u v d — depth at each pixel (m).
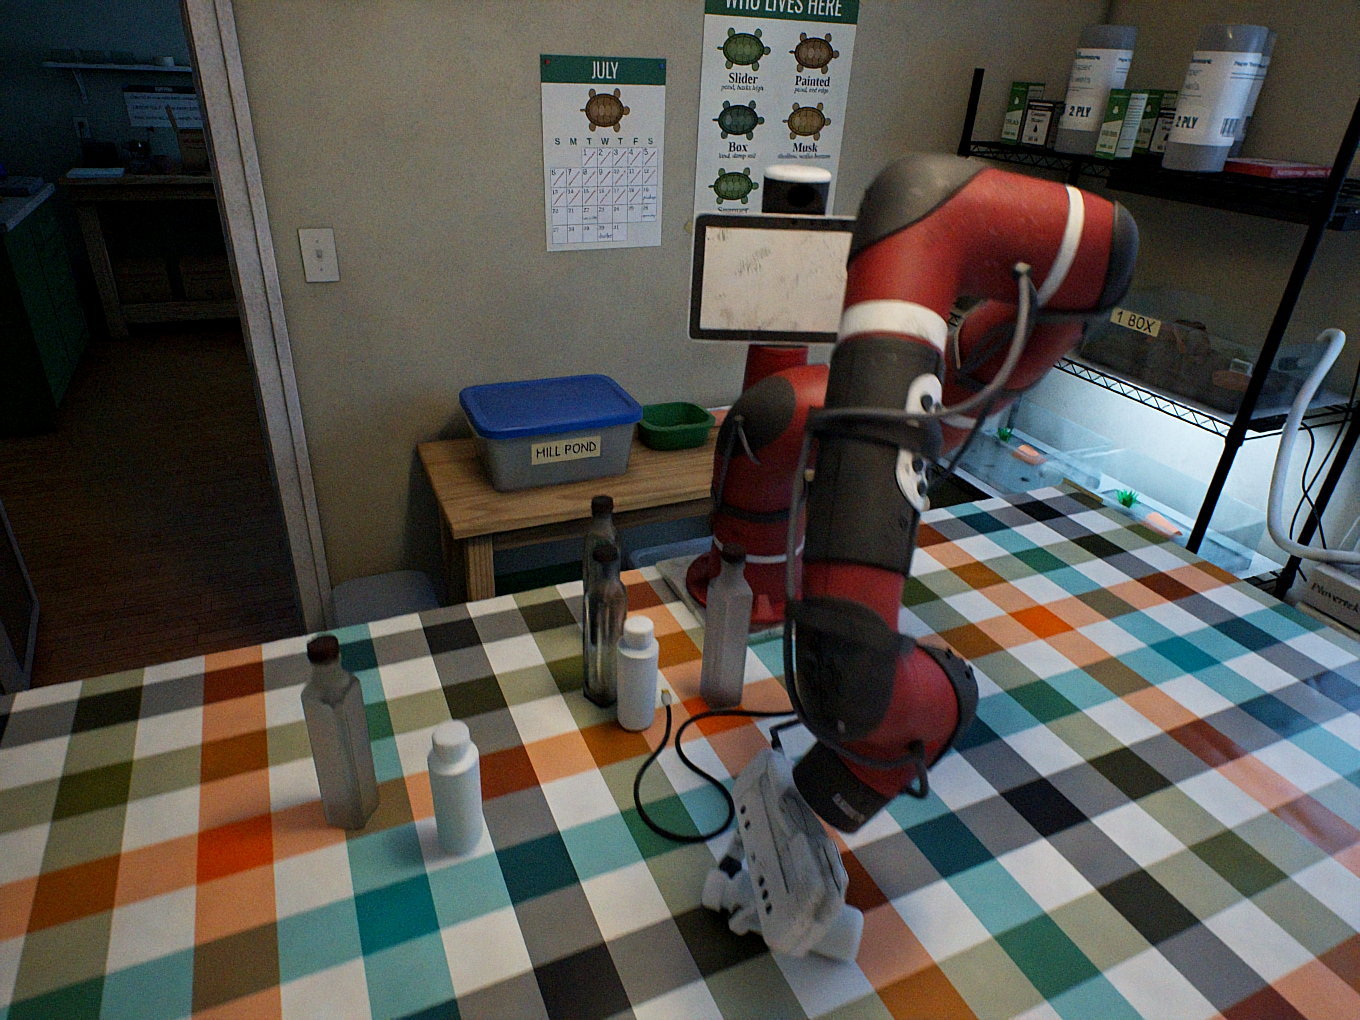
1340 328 1.994
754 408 1.076
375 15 1.708
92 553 2.960
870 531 0.638
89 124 4.950
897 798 0.982
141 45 4.885
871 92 2.220
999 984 0.788
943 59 2.261
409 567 2.297
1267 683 1.202
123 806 0.921
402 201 1.882
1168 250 2.349
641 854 0.897
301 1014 0.735
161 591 2.781
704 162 2.120
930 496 3.006
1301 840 0.955
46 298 3.930
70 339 4.239
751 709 1.104
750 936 0.819
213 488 3.418
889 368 0.661
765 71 2.079
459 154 1.886
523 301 2.095
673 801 0.962
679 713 1.091
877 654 0.627
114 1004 0.735
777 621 1.246
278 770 0.976
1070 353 2.161
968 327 0.902
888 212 0.695
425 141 1.847
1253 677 1.213
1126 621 1.322
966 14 2.230
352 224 1.862
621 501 1.906
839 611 0.634
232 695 1.082
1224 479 1.812
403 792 0.956
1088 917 0.855
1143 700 1.157
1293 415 1.775
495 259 2.021
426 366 2.070
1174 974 0.805
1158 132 2.149
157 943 0.785
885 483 0.644
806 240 1.062
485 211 1.963
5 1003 0.731
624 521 1.994
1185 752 1.071
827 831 0.935
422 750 1.013
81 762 0.972
